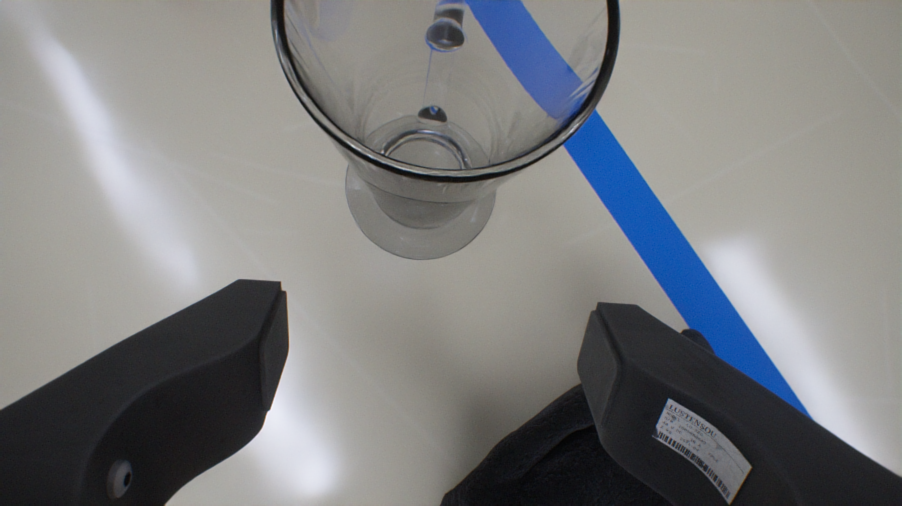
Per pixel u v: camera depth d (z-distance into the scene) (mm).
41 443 72
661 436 99
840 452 84
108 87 269
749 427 87
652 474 103
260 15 278
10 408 77
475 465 262
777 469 80
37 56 268
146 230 263
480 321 269
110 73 270
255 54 276
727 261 282
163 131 268
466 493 226
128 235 262
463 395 265
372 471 258
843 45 300
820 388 278
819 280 284
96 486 73
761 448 83
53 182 262
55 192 262
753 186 288
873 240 289
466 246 273
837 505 75
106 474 76
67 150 264
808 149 292
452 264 272
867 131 296
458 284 271
